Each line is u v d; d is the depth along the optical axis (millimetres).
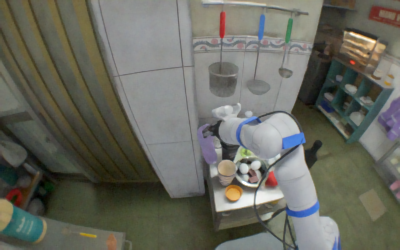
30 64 506
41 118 734
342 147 1617
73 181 1315
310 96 2220
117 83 521
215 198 604
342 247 778
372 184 1143
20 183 853
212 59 686
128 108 603
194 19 555
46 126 793
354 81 1649
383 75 1187
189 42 468
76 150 1003
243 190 627
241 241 767
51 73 589
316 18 569
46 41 480
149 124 676
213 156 727
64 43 505
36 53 496
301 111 2235
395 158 1014
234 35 618
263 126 262
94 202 1172
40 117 727
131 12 372
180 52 487
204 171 1332
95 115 807
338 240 232
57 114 747
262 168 672
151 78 533
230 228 1066
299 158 253
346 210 1014
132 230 1023
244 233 1025
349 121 1593
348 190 1165
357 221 904
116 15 367
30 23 389
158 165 901
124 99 572
